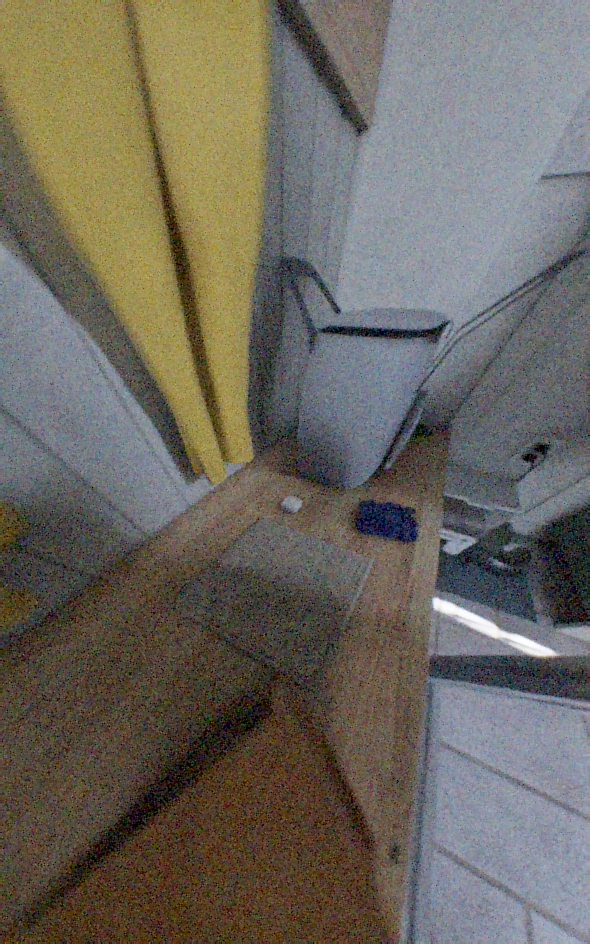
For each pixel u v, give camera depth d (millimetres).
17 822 171
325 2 228
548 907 356
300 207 338
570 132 331
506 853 390
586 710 202
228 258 181
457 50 304
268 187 281
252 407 456
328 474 437
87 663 244
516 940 338
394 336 502
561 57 285
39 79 95
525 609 694
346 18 254
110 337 212
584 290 428
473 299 466
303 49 246
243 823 78
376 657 253
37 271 161
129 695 225
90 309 192
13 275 153
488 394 607
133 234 142
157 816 103
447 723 508
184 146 135
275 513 414
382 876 157
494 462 748
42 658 246
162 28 108
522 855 389
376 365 267
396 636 268
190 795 104
